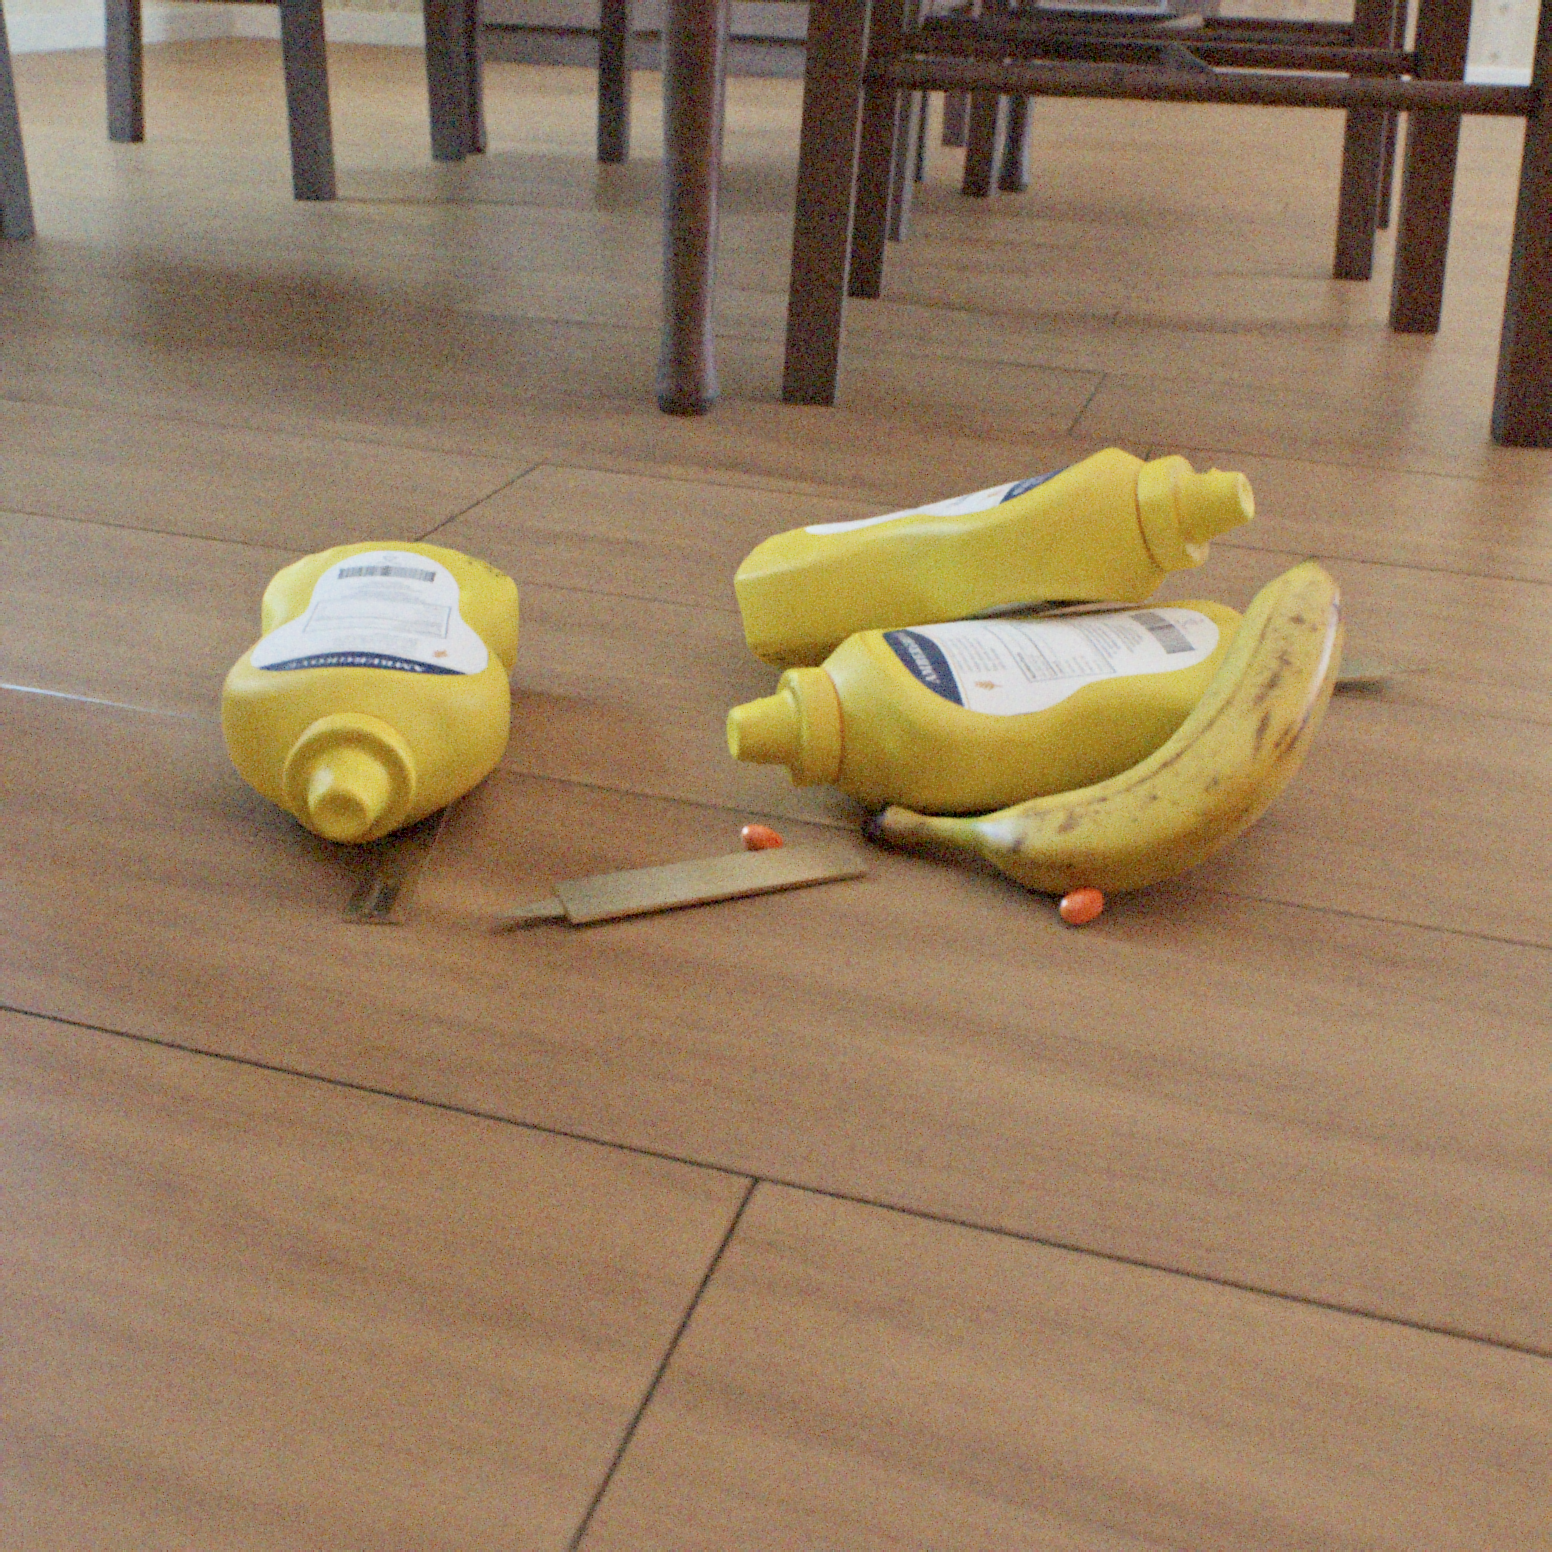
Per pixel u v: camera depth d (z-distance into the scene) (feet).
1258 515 3.210
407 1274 1.343
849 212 3.699
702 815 2.054
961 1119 1.540
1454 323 4.944
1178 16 6.578
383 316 4.589
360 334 4.382
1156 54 4.652
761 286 5.141
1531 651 2.623
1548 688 2.492
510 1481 1.168
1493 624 2.724
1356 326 4.861
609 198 6.708
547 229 5.985
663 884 1.864
